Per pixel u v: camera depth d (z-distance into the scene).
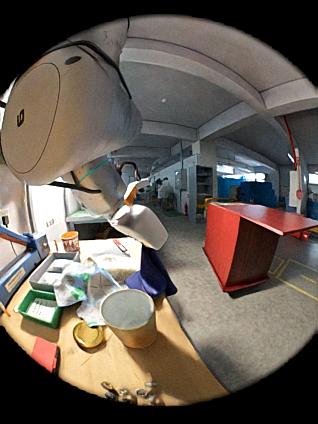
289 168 5.108
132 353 0.097
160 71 1.146
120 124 0.081
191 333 0.557
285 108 0.829
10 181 0.241
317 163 2.545
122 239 0.625
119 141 0.113
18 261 0.178
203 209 4.044
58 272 0.278
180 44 0.478
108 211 0.218
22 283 0.151
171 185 5.970
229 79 0.837
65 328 0.105
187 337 0.134
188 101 2.103
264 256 0.794
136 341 0.100
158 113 2.713
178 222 3.693
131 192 0.262
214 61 0.704
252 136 3.300
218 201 8.301
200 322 0.650
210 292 0.983
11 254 0.217
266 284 0.845
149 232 0.198
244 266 0.820
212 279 1.179
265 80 0.662
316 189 3.151
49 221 0.647
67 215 0.943
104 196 0.188
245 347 0.289
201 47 0.477
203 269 1.395
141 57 0.594
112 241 0.594
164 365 0.075
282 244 1.556
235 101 1.716
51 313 0.121
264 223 0.470
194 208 3.549
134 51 0.471
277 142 2.978
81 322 0.134
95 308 0.188
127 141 0.154
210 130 3.003
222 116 2.390
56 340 0.064
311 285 0.411
